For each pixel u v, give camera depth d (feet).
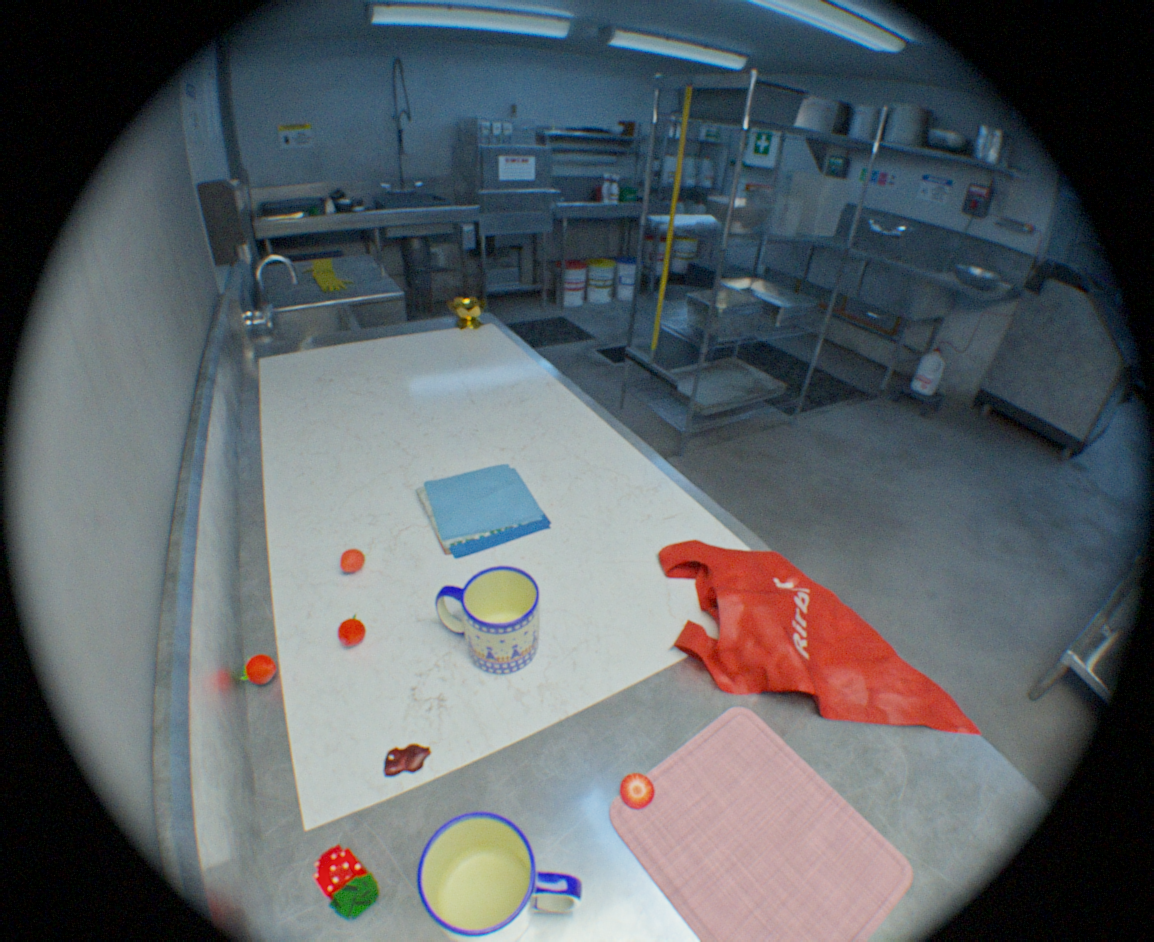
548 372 4.327
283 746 1.662
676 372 9.877
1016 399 10.098
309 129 11.291
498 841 1.389
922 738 1.796
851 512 7.844
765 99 5.911
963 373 11.481
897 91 10.653
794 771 1.691
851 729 1.834
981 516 7.937
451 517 2.625
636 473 3.147
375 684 1.892
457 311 4.894
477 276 14.400
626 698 1.919
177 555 1.649
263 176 11.372
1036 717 4.893
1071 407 9.088
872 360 13.526
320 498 2.778
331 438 3.286
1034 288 9.110
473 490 2.825
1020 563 7.011
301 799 1.519
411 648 2.037
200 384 2.712
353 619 2.000
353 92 11.293
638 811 1.573
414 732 1.750
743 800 1.608
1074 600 6.377
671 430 9.638
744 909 1.336
